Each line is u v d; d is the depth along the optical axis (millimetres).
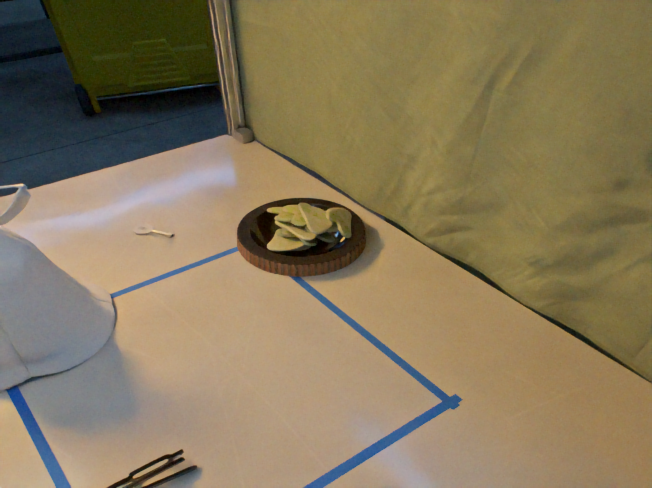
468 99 701
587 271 703
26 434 652
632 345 704
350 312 801
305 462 621
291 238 900
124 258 899
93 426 659
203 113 3174
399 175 898
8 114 3159
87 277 864
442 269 874
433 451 631
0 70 3655
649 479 607
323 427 655
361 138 919
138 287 845
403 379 708
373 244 924
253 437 645
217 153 1166
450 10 666
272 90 1059
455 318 791
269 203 973
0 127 3035
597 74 567
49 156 2793
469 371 718
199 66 3086
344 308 807
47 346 689
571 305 752
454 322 785
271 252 867
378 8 748
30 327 665
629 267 656
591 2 540
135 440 644
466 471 613
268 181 1079
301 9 878
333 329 775
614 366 724
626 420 662
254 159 1146
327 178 1076
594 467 617
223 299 824
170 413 671
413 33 729
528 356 737
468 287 841
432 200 852
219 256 901
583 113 599
